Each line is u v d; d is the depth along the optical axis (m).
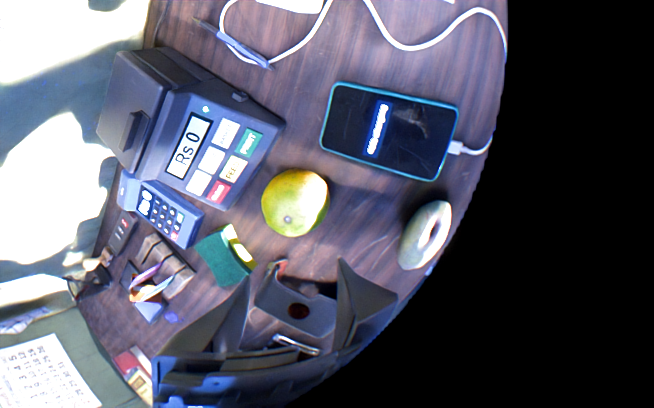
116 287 0.553
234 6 0.340
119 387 0.429
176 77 0.342
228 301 0.090
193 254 0.369
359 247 0.150
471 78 0.073
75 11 0.428
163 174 0.349
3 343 0.582
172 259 0.385
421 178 0.106
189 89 0.317
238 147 0.282
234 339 0.073
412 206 0.108
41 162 0.481
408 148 0.131
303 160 0.245
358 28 0.201
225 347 0.066
